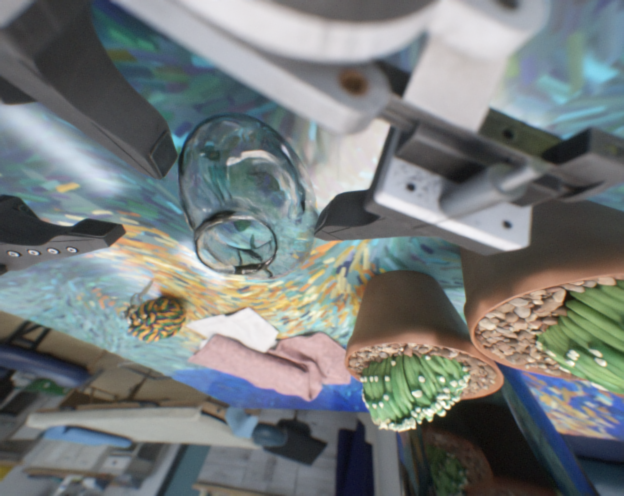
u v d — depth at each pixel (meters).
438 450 0.280
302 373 0.488
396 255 0.285
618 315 0.132
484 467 0.265
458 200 0.061
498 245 0.072
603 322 0.137
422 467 0.275
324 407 0.751
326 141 0.208
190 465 3.872
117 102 0.096
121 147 0.101
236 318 0.432
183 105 0.208
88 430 2.179
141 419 1.750
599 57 0.161
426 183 0.067
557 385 0.427
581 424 0.505
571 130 0.184
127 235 0.333
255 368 0.516
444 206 0.065
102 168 0.265
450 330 0.217
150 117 0.104
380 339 0.220
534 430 0.282
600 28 0.154
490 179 0.055
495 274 0.173
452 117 0.060
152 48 0.187
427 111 0.060
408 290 0.264
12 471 4.341
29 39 0.057
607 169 0.064
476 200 0.058
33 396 4.401
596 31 0.155
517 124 0.066
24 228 0.176
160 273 0.386
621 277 0.131
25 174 0.287
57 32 0.061
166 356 0.645
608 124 0.180
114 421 1.872
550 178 0.067
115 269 0.395
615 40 0.156
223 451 3.114
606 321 0.136
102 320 0.537
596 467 1.369
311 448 2.214
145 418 1.736
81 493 3.925
